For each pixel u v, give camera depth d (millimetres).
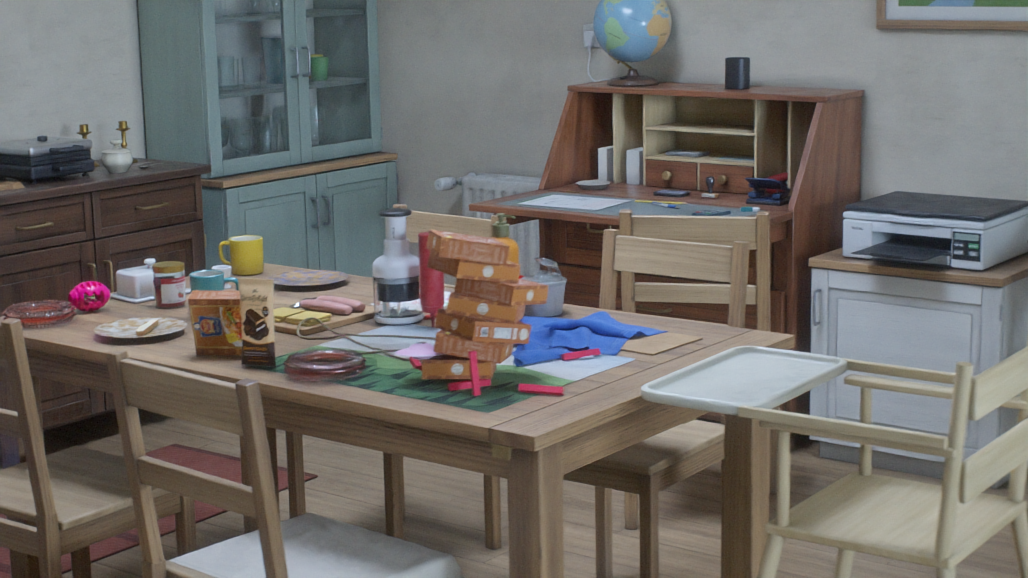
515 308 3206
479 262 3188
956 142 5261
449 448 3099
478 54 6347
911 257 4827
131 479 3069
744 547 3606
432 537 4617
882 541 2864
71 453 3860
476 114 6398
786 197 5276
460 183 6367
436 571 3126
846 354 5100
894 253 4893
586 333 3542
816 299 5130
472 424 2973
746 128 5581
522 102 6257
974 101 5205
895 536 2886
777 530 2952
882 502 3060
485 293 3217
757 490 3587
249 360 3418
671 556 4437
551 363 3387
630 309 4513
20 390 3300
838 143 5318
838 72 5466
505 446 2945
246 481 4537
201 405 2868
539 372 3316
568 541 4564
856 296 5055
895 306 4977
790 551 4455
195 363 3452
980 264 4845
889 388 3150
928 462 5035
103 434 5667
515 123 6292
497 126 6346
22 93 5689
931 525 2936
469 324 3179
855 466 5156
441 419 3015
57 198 5287
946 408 4930
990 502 3048
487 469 3051
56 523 3395
